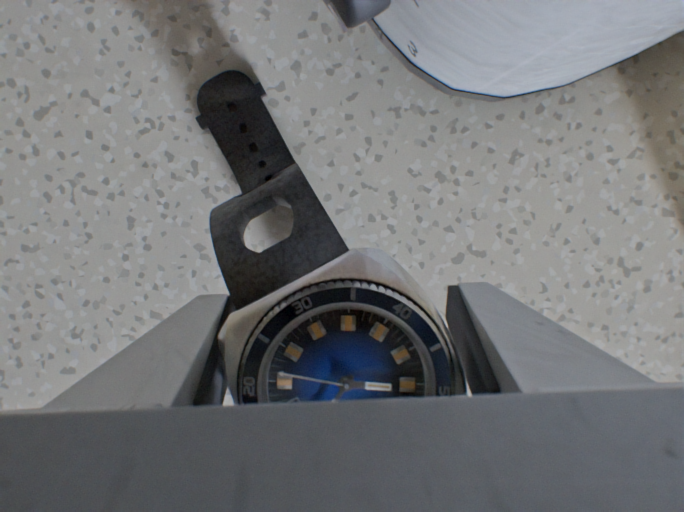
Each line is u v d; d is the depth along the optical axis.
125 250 0.145
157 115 0.140
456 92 0.128
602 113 0.142
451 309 0.093
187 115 0.140
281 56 0.139
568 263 0.148
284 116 0.141
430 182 0.144
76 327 0.148
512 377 0.066
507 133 0.143
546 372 0.066
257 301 0.076
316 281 0.074
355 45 0.139
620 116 0.143
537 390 0.058
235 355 0.076
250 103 0.137
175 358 0.074
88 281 0.146
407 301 0.074
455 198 0.145
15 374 0.149
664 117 0.143
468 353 0.081
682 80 0.142
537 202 0.145
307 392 0.078
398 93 0.141
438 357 0.074
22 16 0.136
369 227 0.145
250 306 0.076
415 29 0.107
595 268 0.148
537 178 0.144
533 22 0.080
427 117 0.142
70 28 0.137
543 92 0.141
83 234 0.144
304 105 0.141
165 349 0.077
